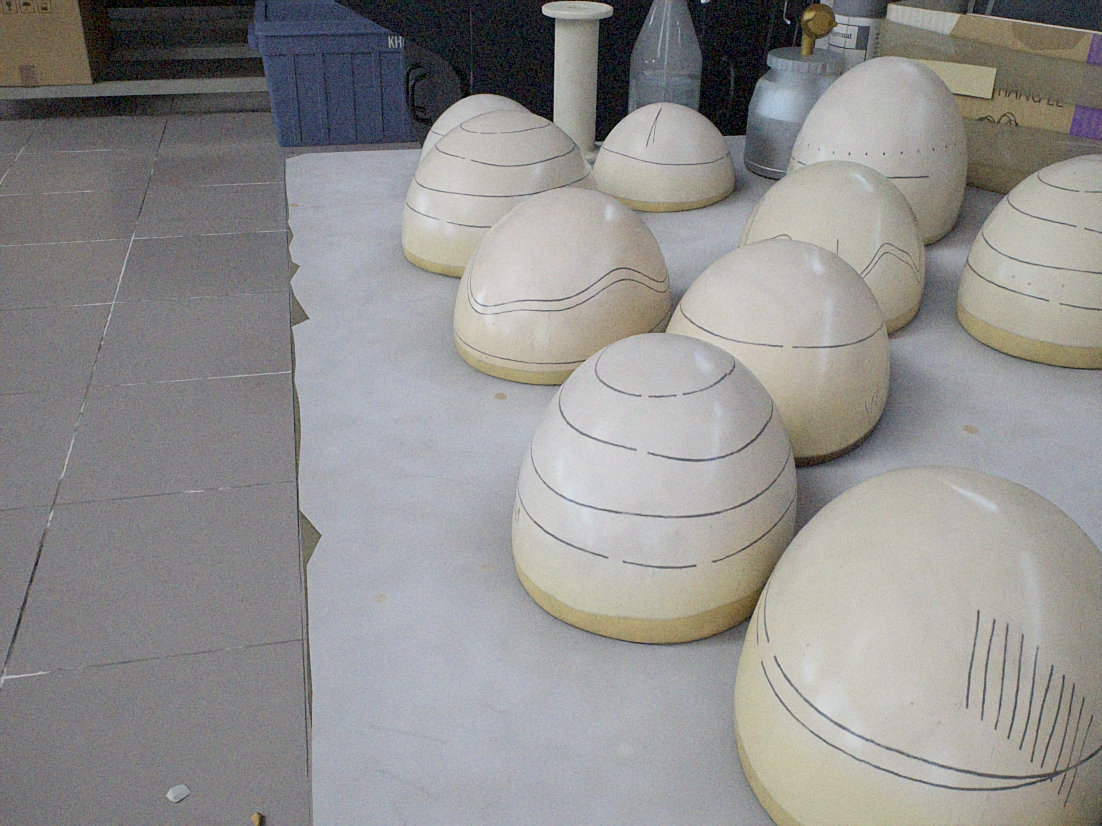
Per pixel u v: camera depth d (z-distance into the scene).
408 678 0.530
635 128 1.116
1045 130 1.133
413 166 1.230
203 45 4.479
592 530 0.539
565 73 1.216
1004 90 1.147
